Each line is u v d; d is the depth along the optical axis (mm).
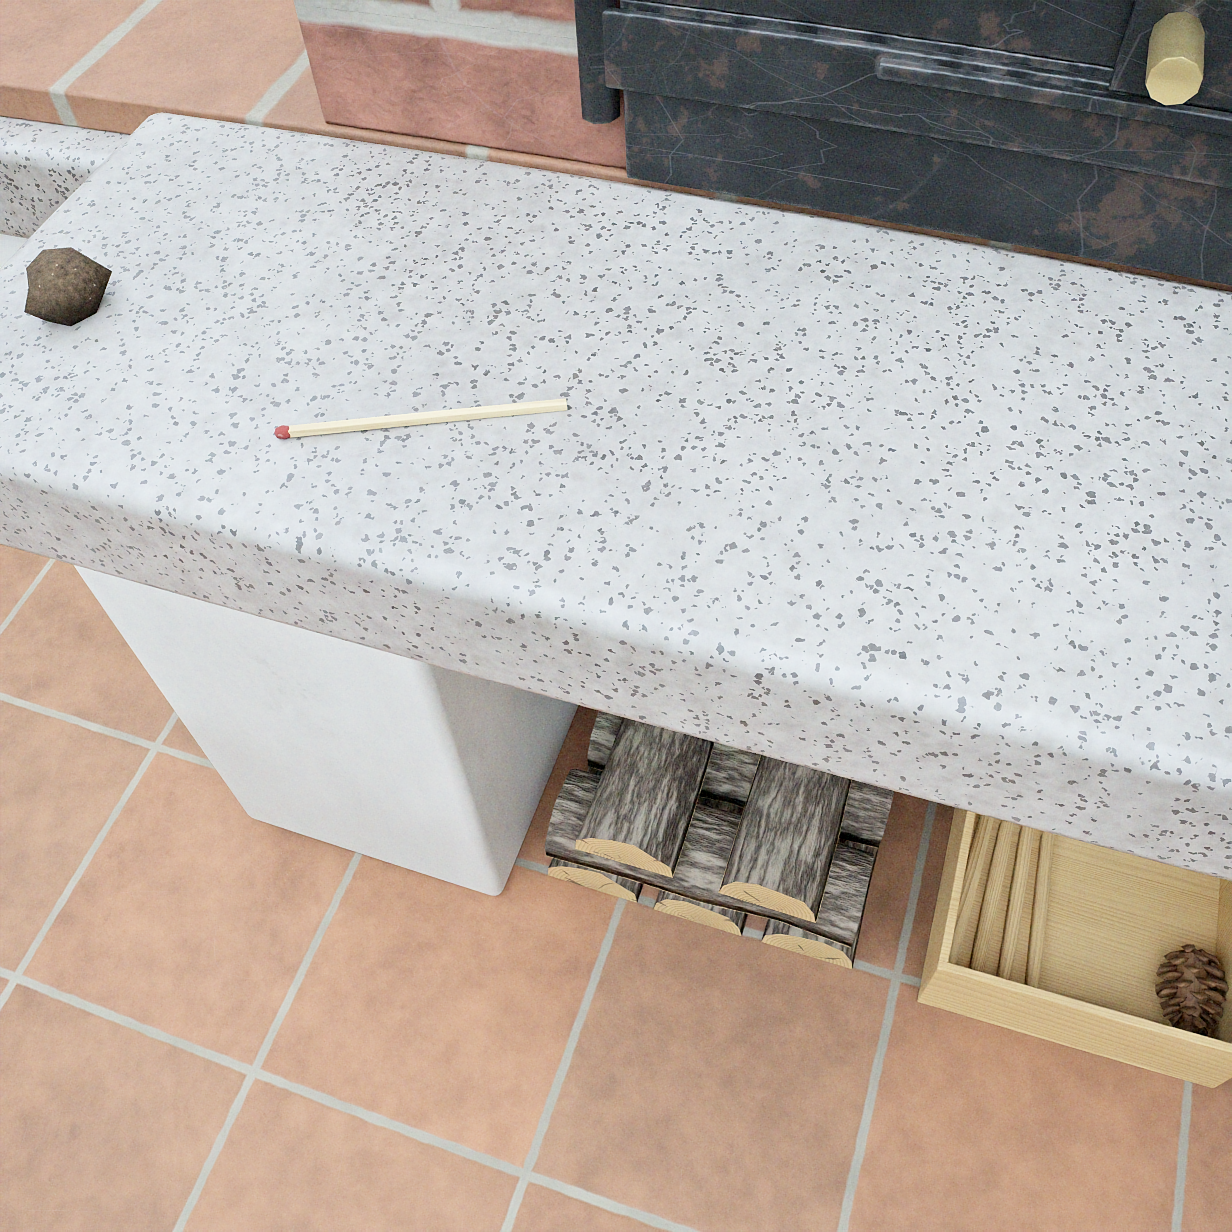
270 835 1307
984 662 327
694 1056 1148
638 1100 1126
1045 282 420
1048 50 365
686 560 353
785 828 1121
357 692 932
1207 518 354
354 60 468
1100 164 386
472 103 467
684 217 450
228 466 384
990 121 387
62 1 583
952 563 348
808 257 433
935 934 1163
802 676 331
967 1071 1127
